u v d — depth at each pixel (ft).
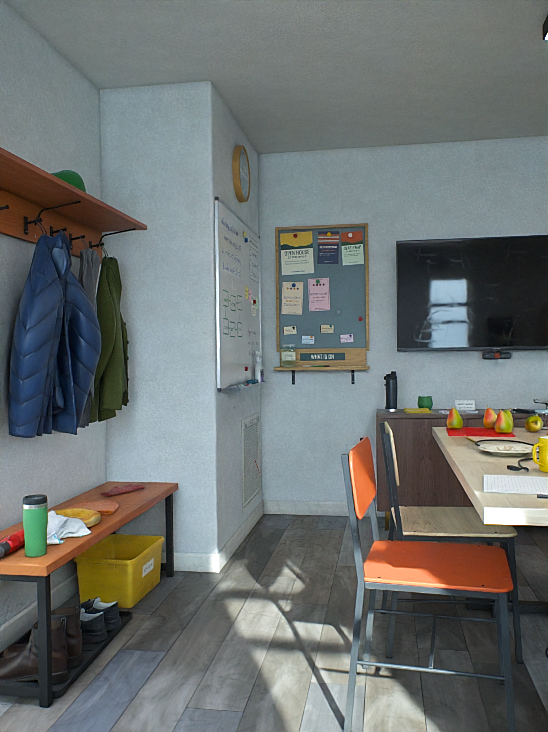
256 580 10.442
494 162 13.871
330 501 14.598
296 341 14.625
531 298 13.532
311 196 14.521
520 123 12.921
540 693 6.888
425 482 12.909
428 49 9.717
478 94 11.439
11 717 6.553
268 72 10.442
